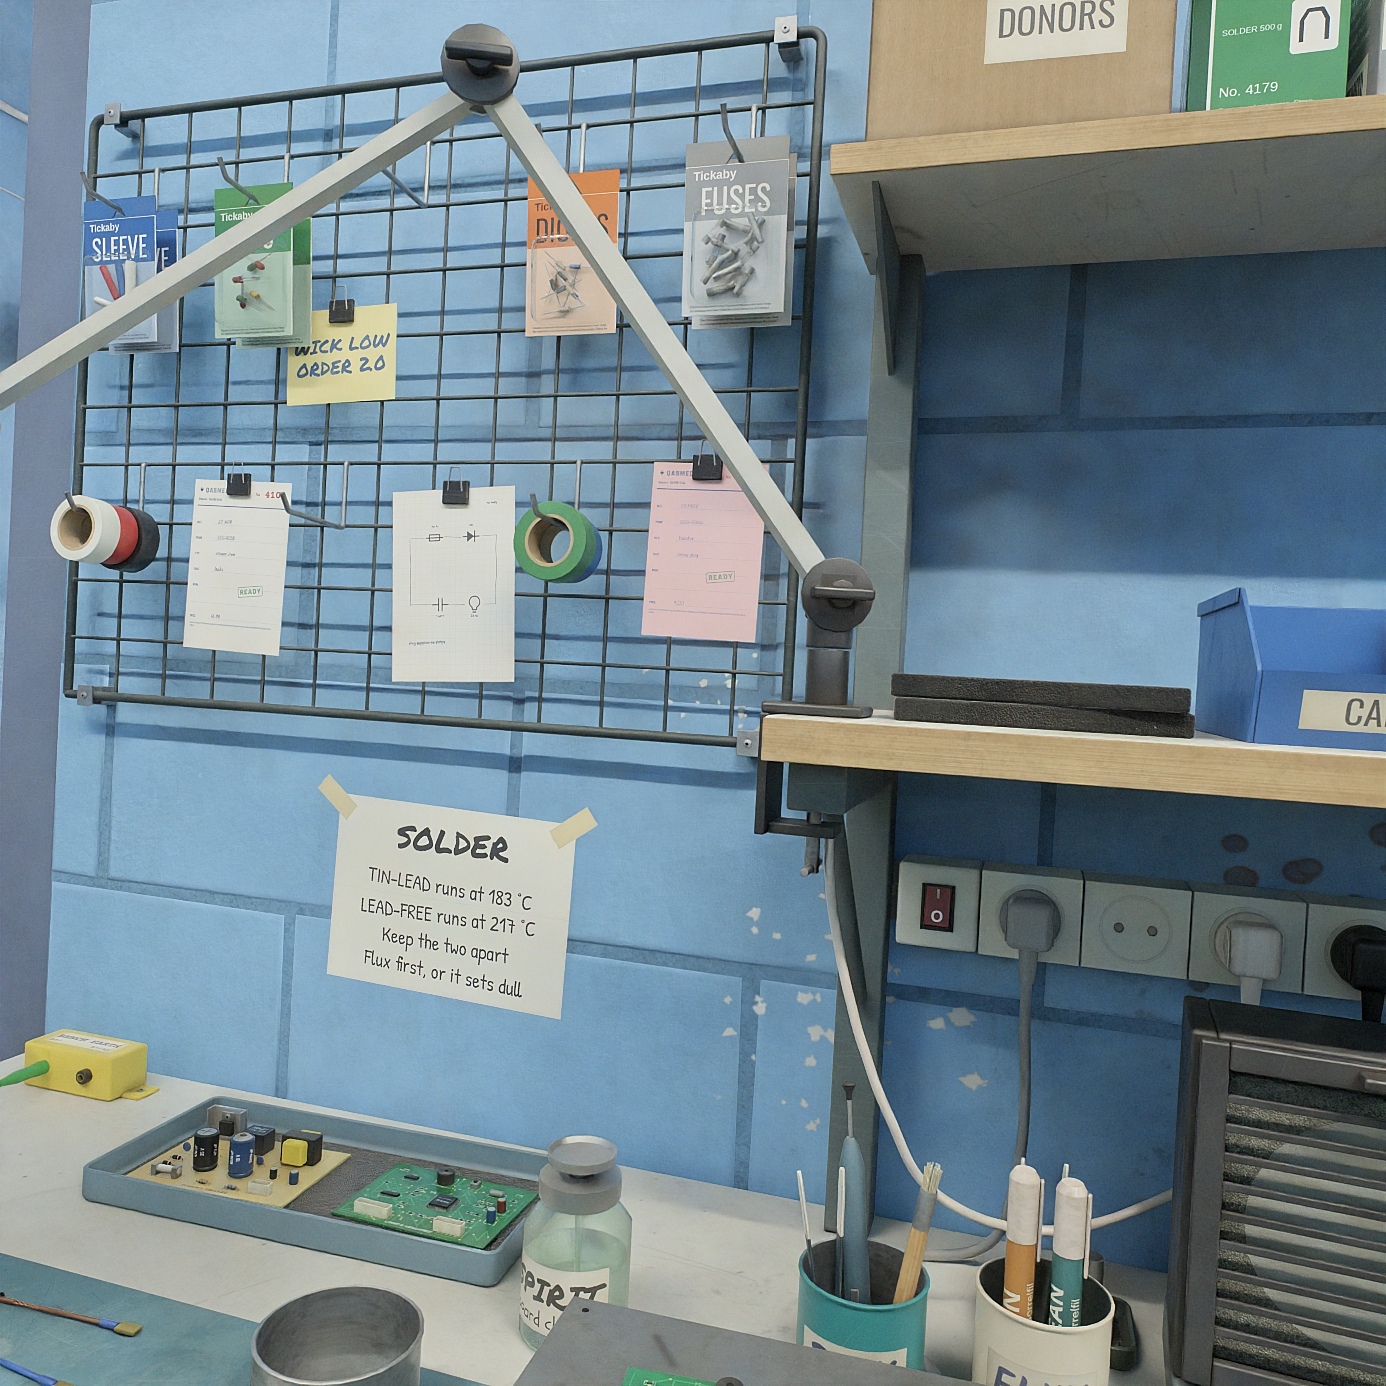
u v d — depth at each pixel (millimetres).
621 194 838
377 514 876
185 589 957
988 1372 534
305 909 920
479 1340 600
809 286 767
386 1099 895
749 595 778
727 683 809
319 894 914
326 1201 733
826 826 562
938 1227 764
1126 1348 600
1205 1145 534
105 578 983
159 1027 962
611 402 839
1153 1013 723
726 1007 811
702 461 785
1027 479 749
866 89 783
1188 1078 545
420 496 857
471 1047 872
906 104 611
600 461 815
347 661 909
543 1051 854
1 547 2911
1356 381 690
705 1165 815
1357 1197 520
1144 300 727
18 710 1023
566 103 853
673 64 827
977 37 601
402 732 892
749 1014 806
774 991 800
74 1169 768
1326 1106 525
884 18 614
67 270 1009
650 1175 805
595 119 845
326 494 916
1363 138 546
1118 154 575
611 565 840
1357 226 647
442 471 883
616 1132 836
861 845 730
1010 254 716
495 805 867
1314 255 698
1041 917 665
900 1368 482
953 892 709
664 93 829
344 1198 739
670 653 803
